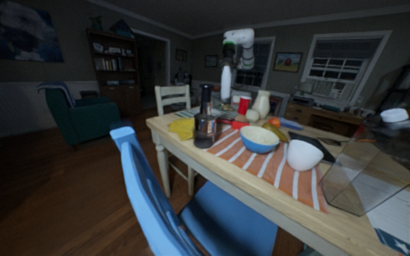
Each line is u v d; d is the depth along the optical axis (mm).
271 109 1889
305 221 207
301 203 227
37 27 1287
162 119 645
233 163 350
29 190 760
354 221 186
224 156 380
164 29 2800
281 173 314
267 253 328
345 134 1806
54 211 667
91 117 1304
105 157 1258
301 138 529
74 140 1219
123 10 1974
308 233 242
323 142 524
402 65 1229
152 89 4748
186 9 1988
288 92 2341
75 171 1007
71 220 641
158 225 74
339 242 172
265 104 753
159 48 3699
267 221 427
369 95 1521
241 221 428
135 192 95
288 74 2242
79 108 1195
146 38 3491
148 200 92
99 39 1865
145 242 609
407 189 257
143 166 207
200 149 413
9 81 1256
